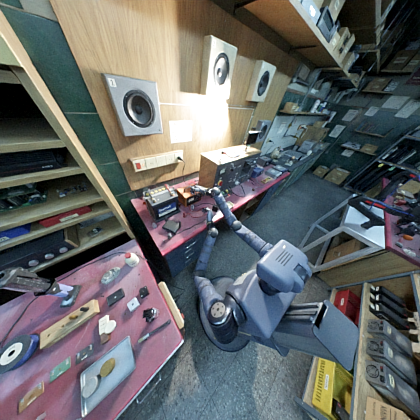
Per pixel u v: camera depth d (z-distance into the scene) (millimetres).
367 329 910
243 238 798
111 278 661
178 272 1352
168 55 648
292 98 1718
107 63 541
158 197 849
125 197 1016
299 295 1416
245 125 1399
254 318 423
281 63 1175
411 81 2486
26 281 415
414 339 886
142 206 1018
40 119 507
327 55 1227
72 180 633
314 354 345
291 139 2723
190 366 969
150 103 672
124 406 418
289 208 2559
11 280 376
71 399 415
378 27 1298
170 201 873
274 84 1291
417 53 2348
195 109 918
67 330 497
